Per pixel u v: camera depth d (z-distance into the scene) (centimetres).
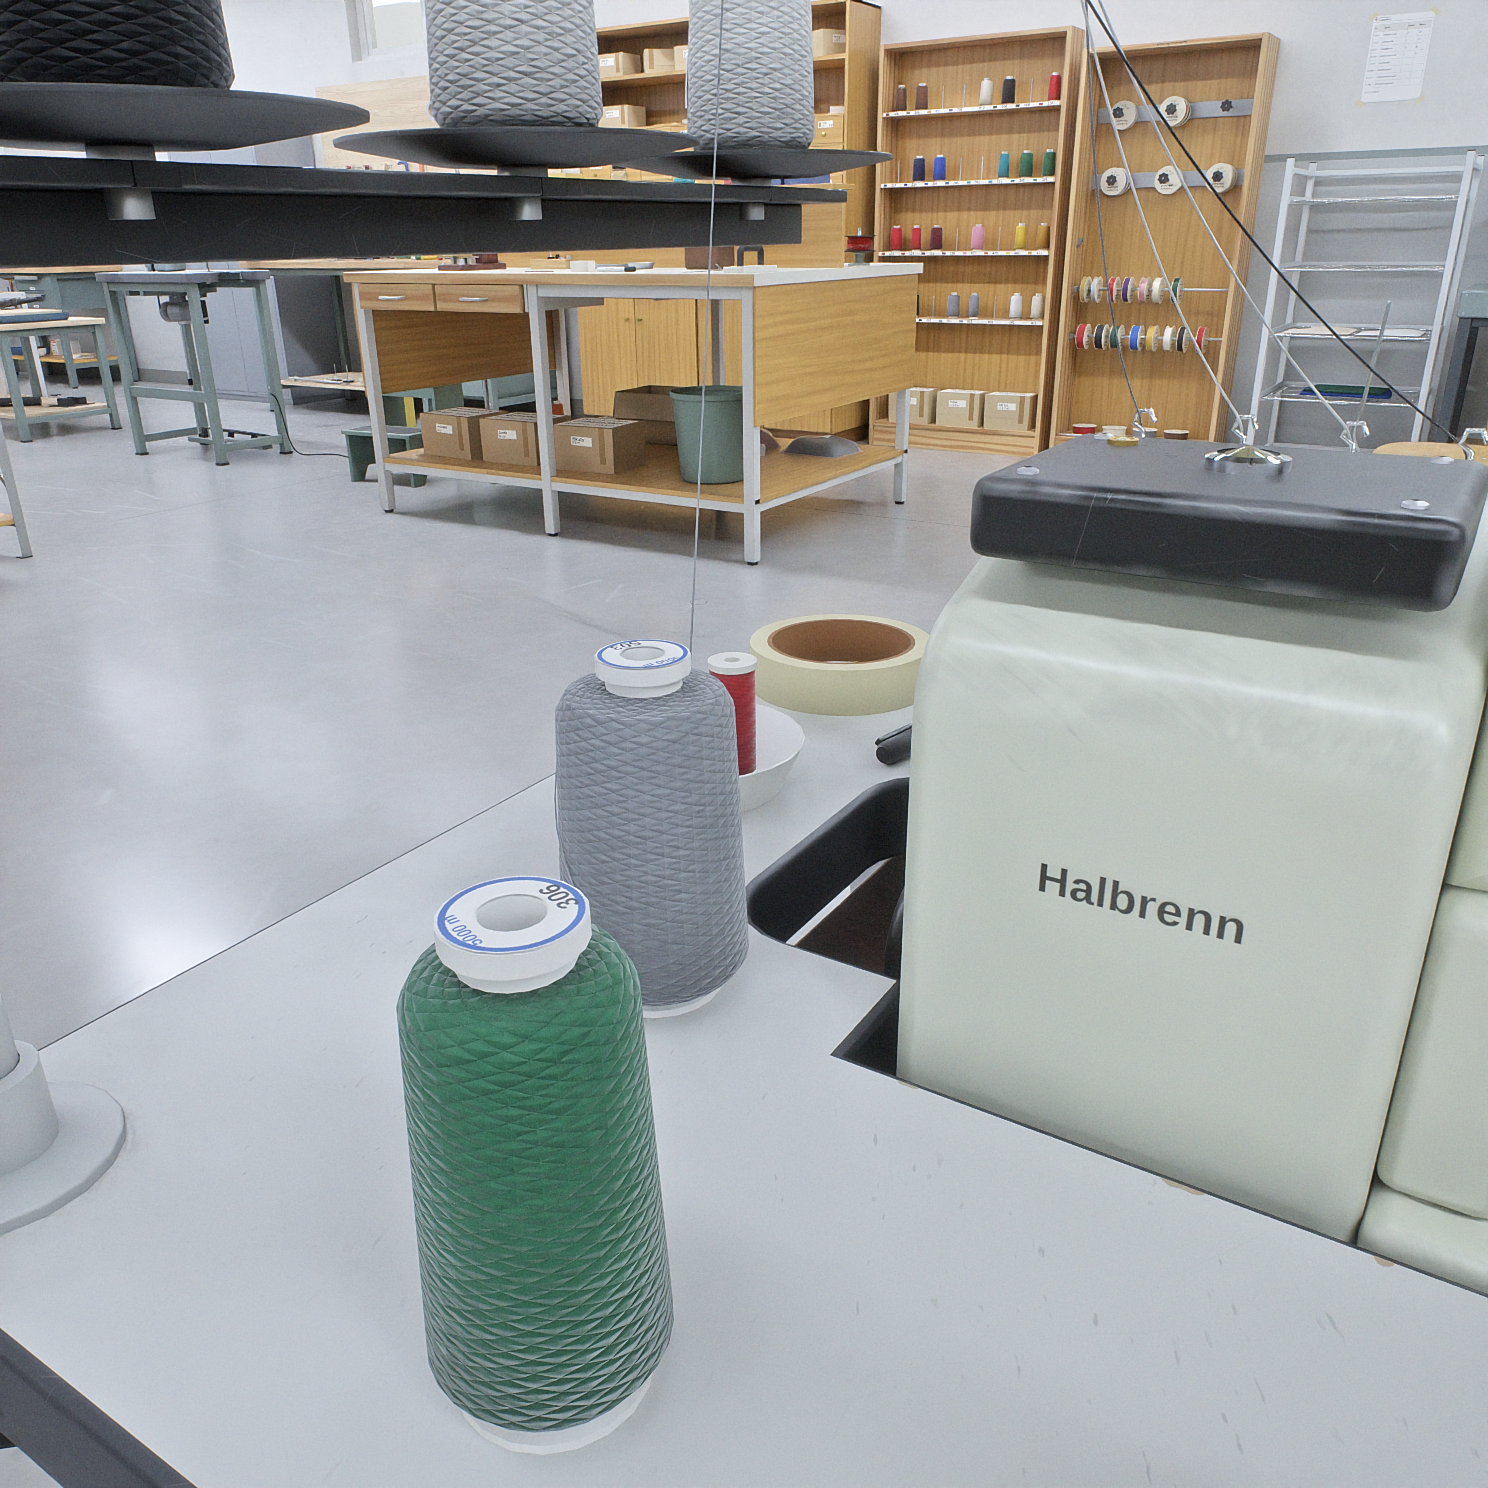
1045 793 32.1
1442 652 28.4
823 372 412.7
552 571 399.8
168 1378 27.0
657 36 633.4
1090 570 33.7
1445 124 471.0
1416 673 28.0
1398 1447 25.0
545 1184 22.3
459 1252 23.0
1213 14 500.0
